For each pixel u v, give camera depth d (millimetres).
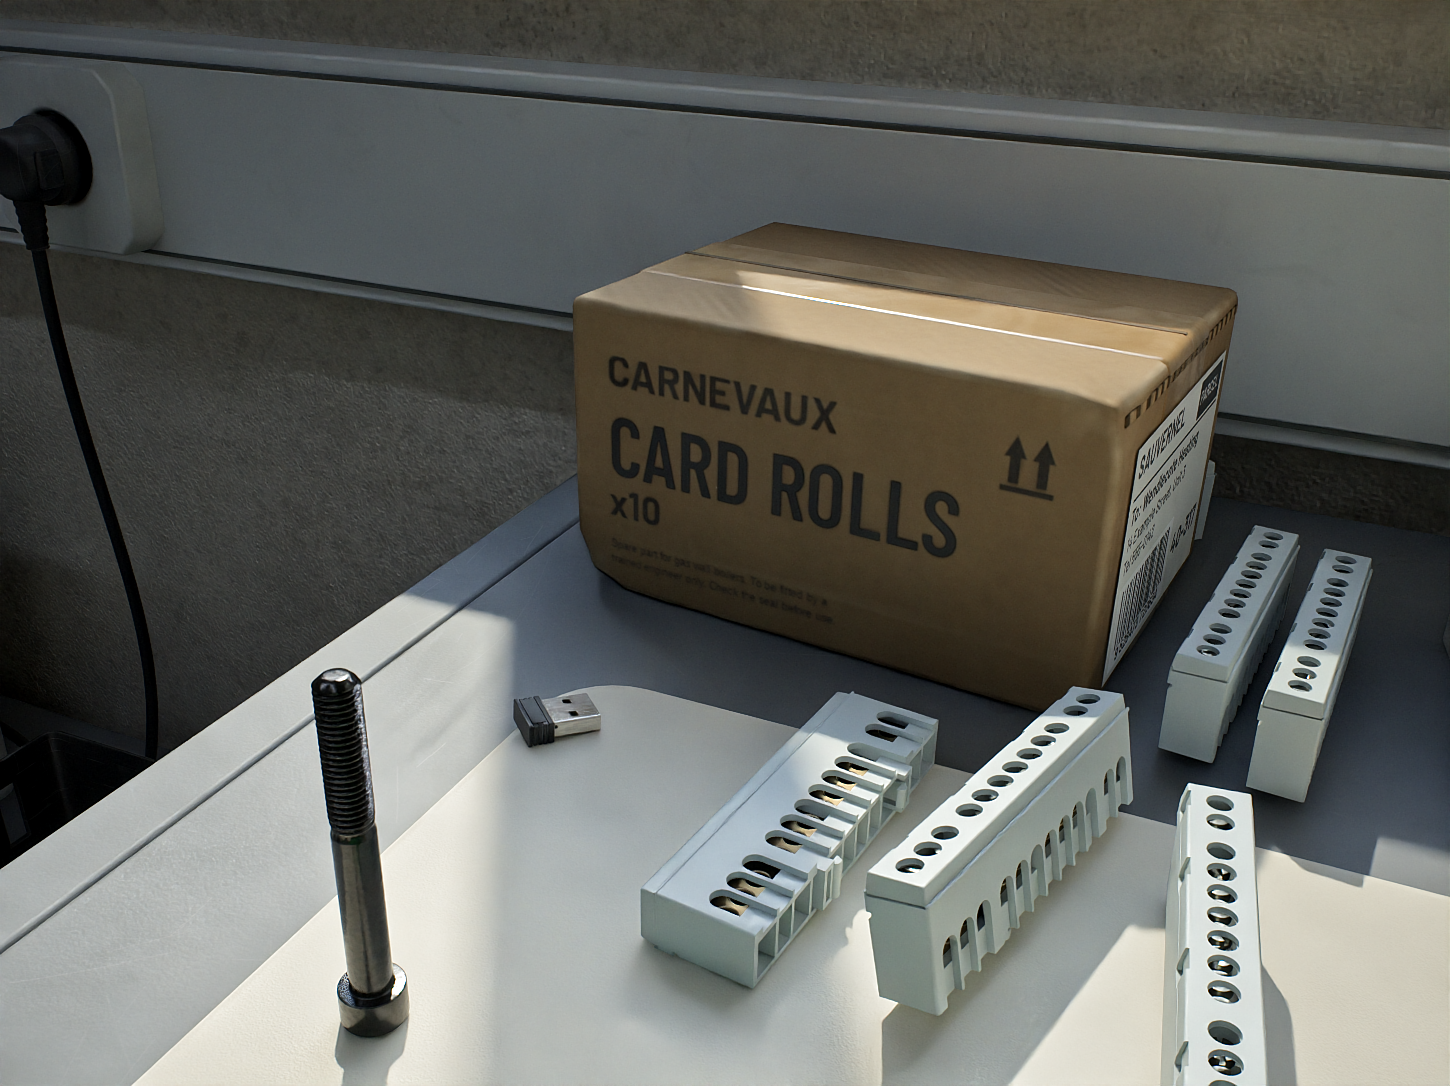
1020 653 358
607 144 518
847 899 294
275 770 335
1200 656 332
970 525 352
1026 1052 256
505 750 341
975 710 366
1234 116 454
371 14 584
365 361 658
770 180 497
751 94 491
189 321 695
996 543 350
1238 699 355
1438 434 438
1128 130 444
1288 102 455
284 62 566
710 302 387
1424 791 337
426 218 564
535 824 315
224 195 603
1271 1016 266
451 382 642
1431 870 309
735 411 376
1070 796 293
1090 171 450
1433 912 294
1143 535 365
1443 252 418
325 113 564
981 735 355
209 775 332
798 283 405
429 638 394
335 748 231
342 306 651
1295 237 433
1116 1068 253
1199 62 461
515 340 618
